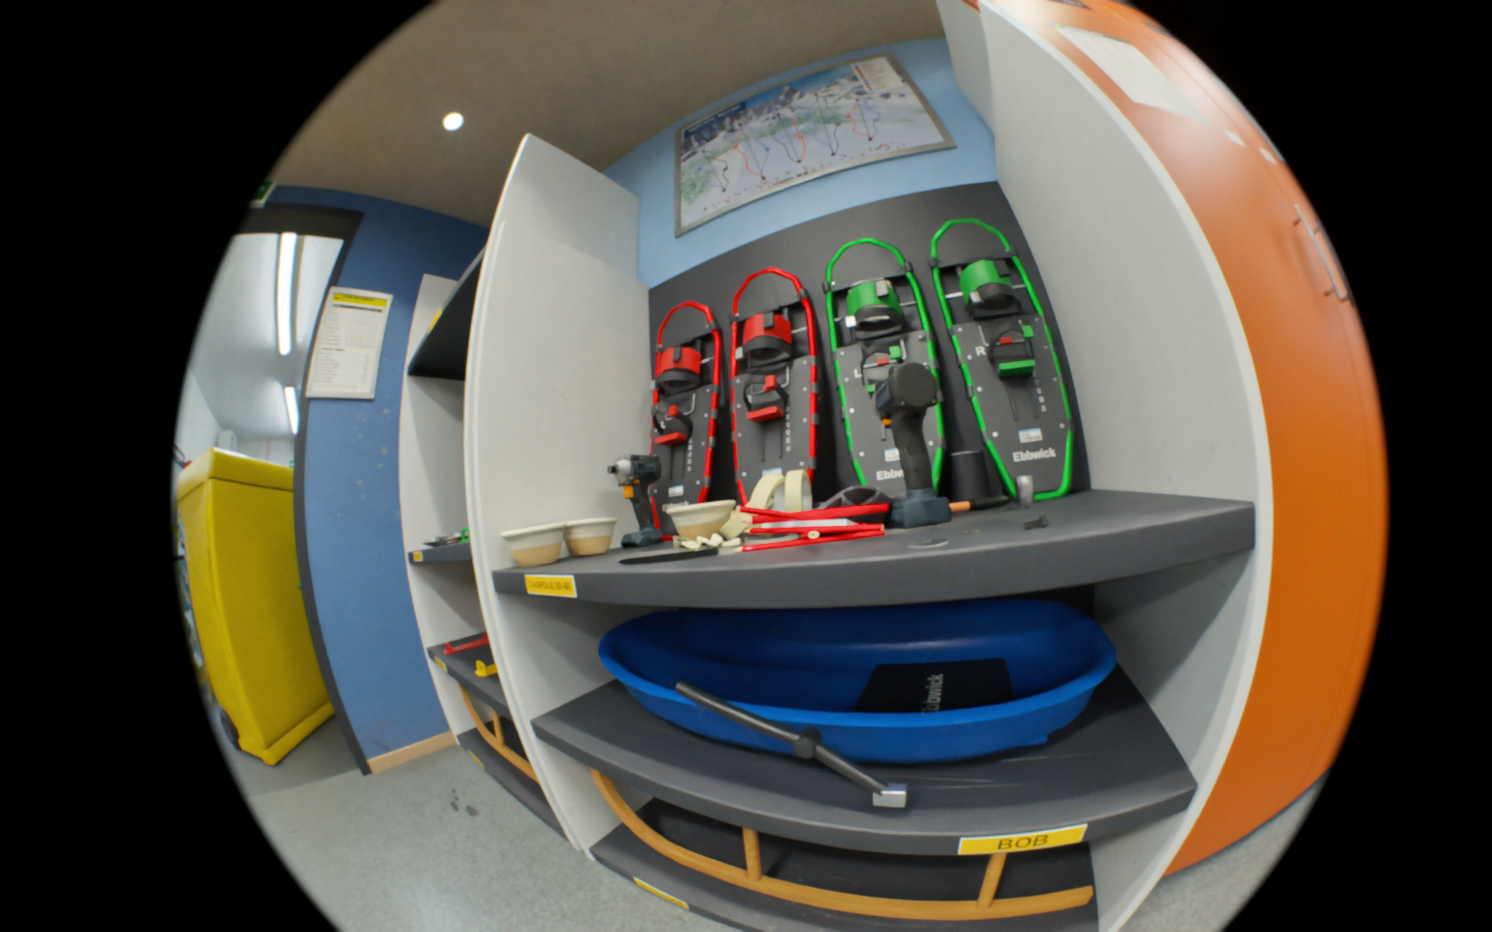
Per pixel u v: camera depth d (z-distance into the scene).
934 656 0.673
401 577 0.966
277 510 0.663
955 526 0.411
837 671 0.730
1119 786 0.230
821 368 0.858
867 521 0.492
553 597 0.489
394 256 0.814
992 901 0.335
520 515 0.665
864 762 0.432
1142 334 0.310
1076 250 0.412
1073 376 0.620
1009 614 0.615
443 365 1.102
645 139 1.081
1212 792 0.172
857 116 0.742
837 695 0.629
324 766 0.433
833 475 0.863
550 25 0.325
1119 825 0.192
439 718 0.970
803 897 0.456
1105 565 0.223
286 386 1.298
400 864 0.296
